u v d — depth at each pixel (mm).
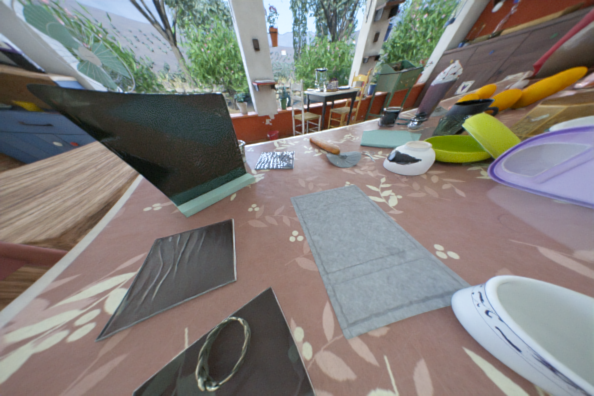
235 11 1837
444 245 258
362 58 2661
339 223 300
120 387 167
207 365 161
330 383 154
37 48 1670
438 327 183
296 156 565
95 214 585
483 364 167
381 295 202
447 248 254
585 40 851
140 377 169
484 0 3087
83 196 640
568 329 166
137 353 181
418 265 231
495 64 2886
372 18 2417
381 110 3487
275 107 2533
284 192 393
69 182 716
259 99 2370
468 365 166
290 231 293
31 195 646
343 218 310
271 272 233
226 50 4417
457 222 294
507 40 2794
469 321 166
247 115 2427
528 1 2906
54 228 519
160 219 333
